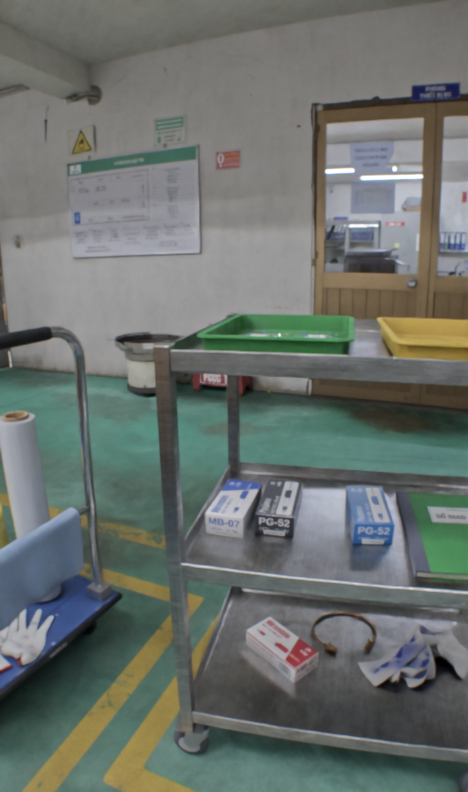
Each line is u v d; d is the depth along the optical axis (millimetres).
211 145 3495
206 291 3824
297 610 1221
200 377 3798
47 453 2617
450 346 665
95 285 4210
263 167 3397
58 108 3896
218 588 1517
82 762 927
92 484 1149
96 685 1131
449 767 901
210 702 943
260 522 923
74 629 1125
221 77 3327
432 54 2790
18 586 973
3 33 2890
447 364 616
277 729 856
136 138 3703
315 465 2449
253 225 3541
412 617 1176
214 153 3503
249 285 3677
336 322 995
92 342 4382
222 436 2869
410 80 2881
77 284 4282
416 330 961
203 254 3752
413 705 917
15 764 913
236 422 1157
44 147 4049
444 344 666
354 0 2723
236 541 907
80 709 1058
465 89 2777
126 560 1664
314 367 655
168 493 755
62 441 2798
